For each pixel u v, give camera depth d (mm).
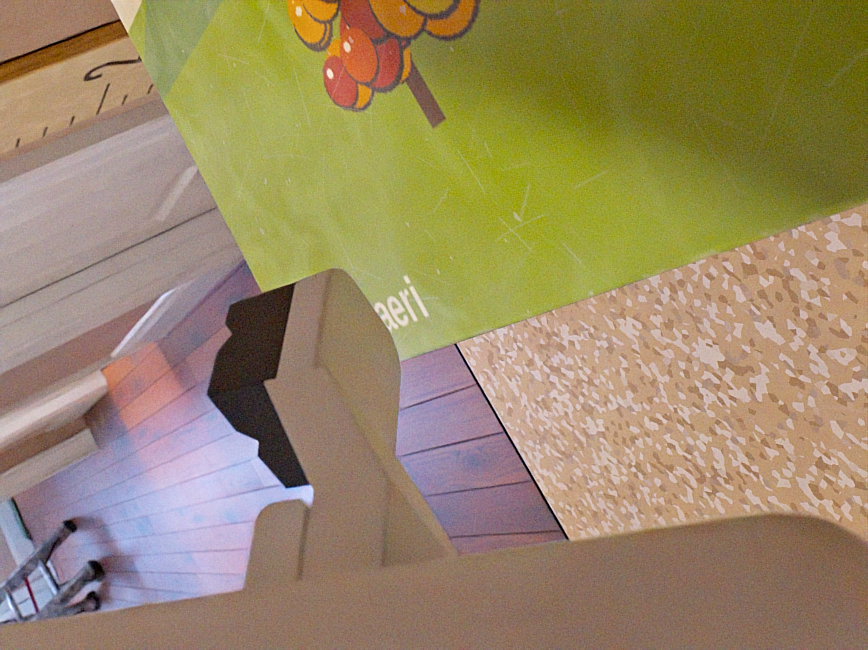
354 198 217
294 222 246
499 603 69
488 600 69
